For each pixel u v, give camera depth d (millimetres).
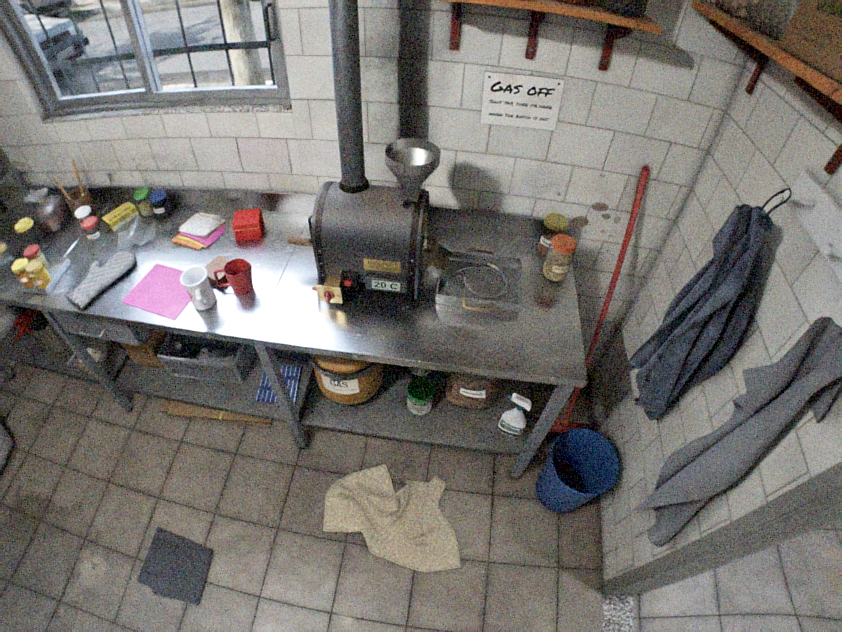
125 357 2077
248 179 1643
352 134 1130
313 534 1770
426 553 1718
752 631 1442
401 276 1330
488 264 1541
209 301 1382
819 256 768
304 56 1253
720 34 988
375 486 1912
